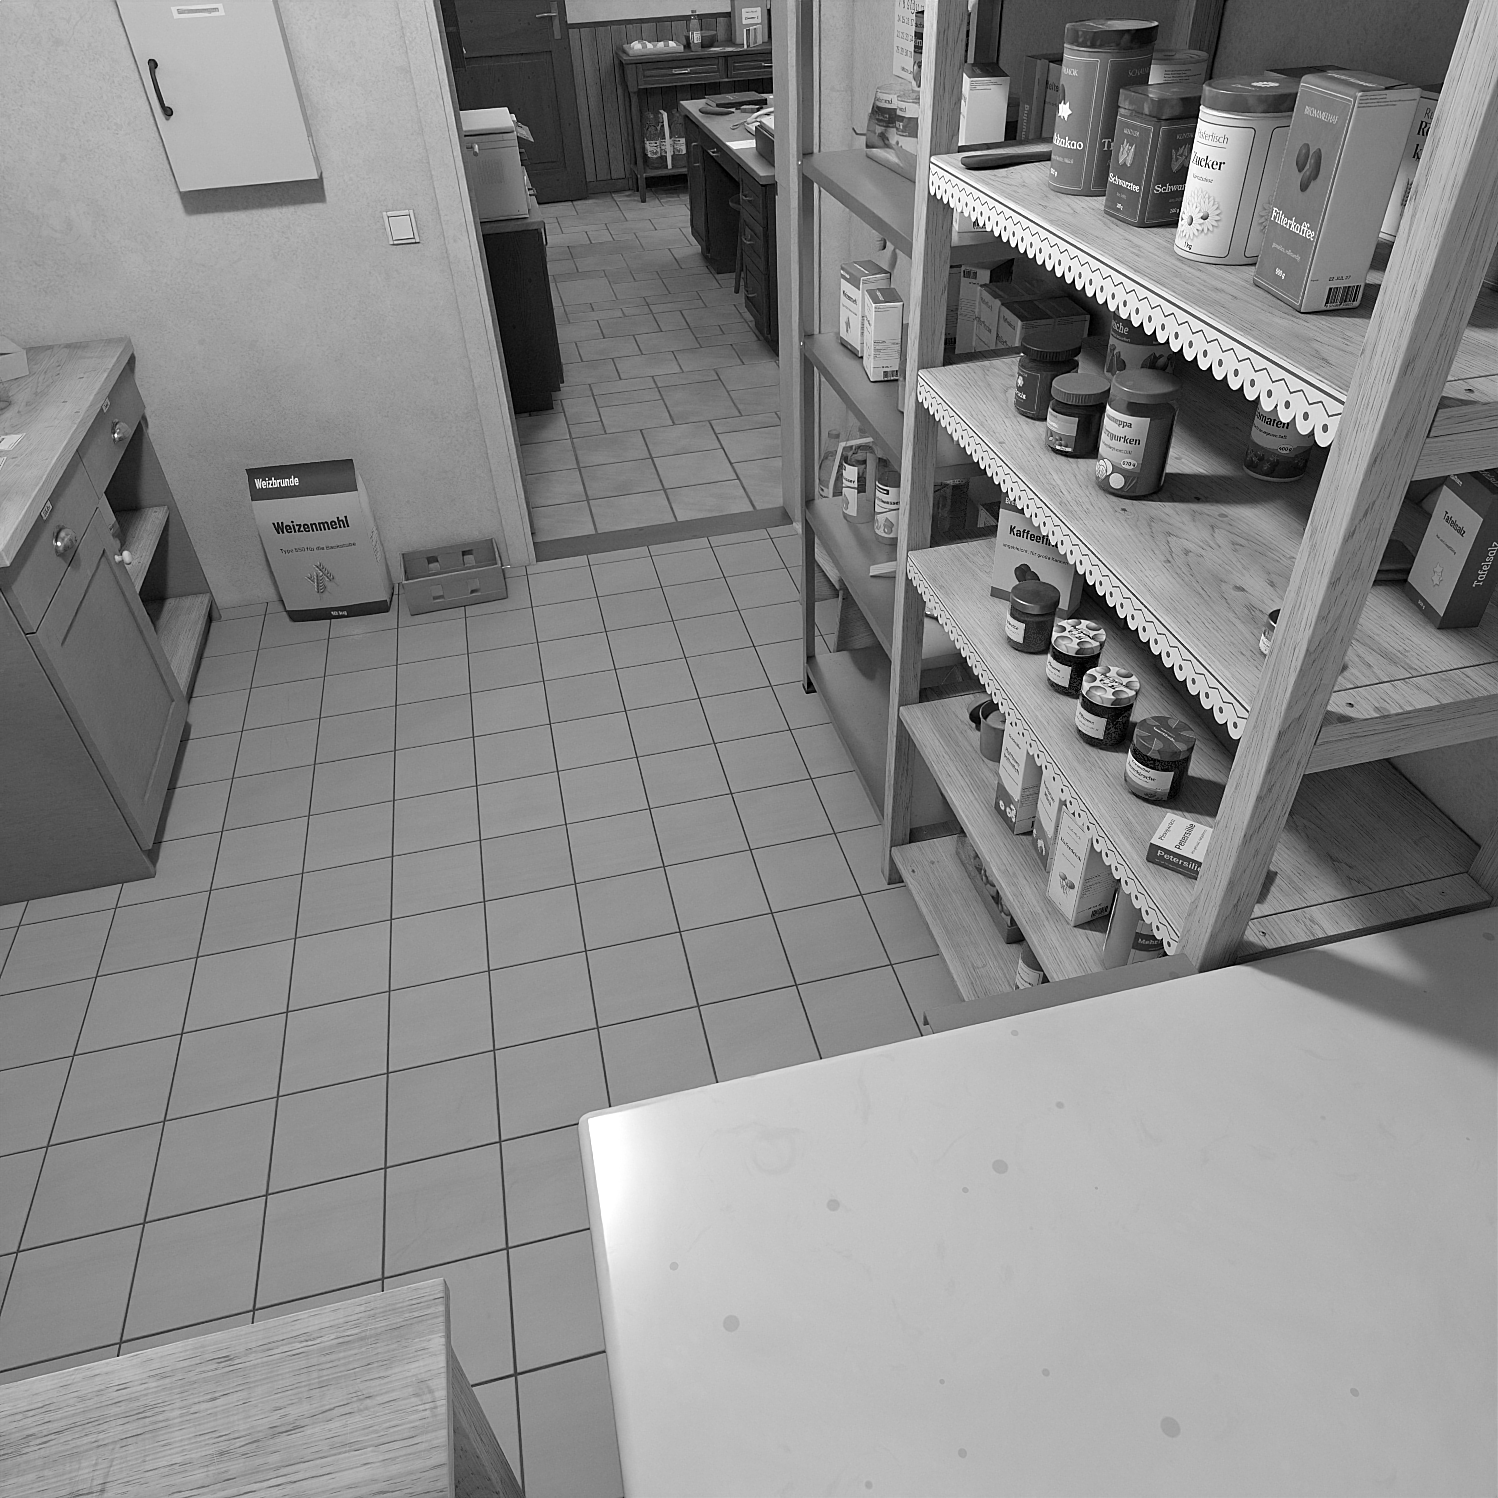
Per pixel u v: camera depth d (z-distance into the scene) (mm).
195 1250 1872
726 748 2859
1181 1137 1022
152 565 3287
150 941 2418
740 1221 976
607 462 4224
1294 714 991
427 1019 2227
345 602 3383
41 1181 1983
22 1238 1903
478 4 6626
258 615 3460
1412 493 1334
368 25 2673
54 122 2647
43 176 2706
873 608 2311
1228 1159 1004
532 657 3217
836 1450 834
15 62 2562
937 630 2238
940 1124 1042
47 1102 2110
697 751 2854
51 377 2709
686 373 4907
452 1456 626
